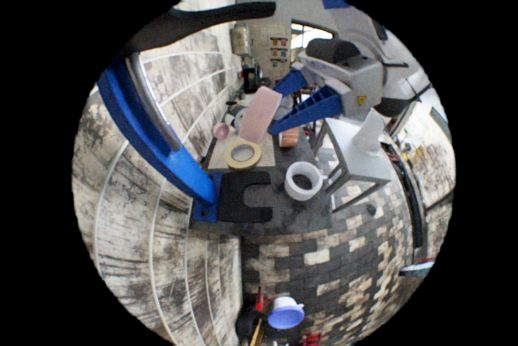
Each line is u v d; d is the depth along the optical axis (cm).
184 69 18.2
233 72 69.7
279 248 92.1
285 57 105.8
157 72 9.3
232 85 73.2
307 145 40.5
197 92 30.2
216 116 51.9
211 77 37.2
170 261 15.6
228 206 27.4
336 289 56.3
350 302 36.8
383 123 25.4
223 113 61.9
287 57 105.4
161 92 14.0
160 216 17.5
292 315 35.7
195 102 30.8
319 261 80.4
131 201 9.9
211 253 38.6
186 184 17.4
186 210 28.8
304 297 58.5
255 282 72.8
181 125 25.9
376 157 40.9
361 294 38.2
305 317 40.1
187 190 19.6
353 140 45.7
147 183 14.9
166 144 11.9
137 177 12.1
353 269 65.6
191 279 19.9
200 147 39.1
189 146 31.7
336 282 62.0
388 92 6.6
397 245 56.7
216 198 29.0
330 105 7.5
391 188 113.1
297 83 11.4
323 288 61.2
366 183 123.7
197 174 21.4
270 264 83.5
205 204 28.0
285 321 31.7
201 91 32.7
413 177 117.0
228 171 34.9
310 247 90.0
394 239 65.4
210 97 41.6
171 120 21.1
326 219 25.8
